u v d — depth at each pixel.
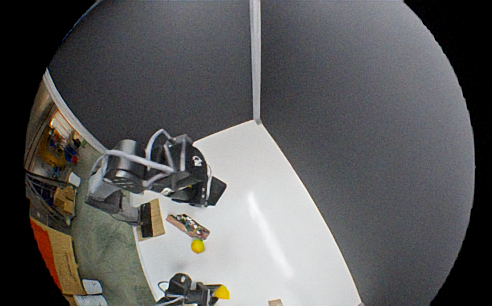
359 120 0.238
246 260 0.492
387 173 0.204
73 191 1.368
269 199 0.614
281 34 0.298
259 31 0.366
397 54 0.073
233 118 0.773
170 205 0.610
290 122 0.530
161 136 0.631
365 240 0.308
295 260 0.480
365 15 0.067
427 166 0.097
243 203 0.610
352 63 0.177
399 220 0.178
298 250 0.500
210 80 0.516
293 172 0.672
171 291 0.259
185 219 0.531
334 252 0.475
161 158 0.203
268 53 0.417
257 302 0.395
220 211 0.596
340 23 0.129
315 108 0.362
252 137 0.783
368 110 0.203
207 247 0.520
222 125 0.781
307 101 0.380
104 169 0.143
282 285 0.430
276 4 0.211
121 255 1.113
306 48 0.260
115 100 0.339
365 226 0.305
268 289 0.425
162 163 0.197
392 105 0.142
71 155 1.815
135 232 0.535
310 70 0.299
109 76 0.247
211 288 0.365
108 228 1.278
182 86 0.478
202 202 0.282
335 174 0.393
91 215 1.335
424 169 0.105
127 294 0.812
